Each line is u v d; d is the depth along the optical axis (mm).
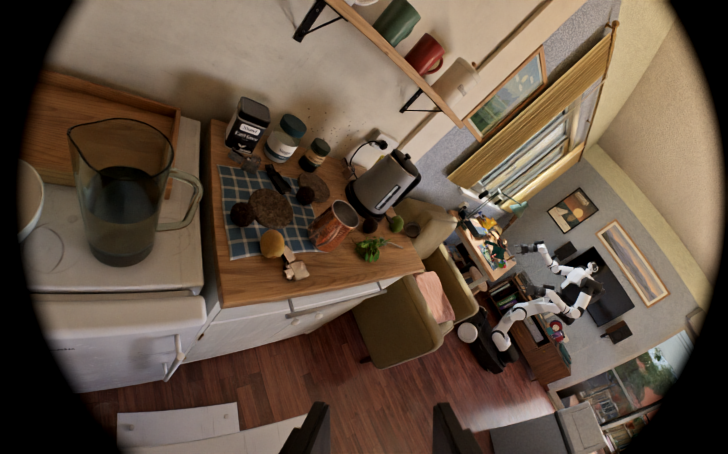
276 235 449
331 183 798
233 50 497
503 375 2311
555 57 989
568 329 2764
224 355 910
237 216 426
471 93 948
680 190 1806
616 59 1238
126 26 346
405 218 1377
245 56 521
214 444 270
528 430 1384
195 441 256
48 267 201
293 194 629
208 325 470
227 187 488
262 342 934
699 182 1539
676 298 1950
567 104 1321
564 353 2503
